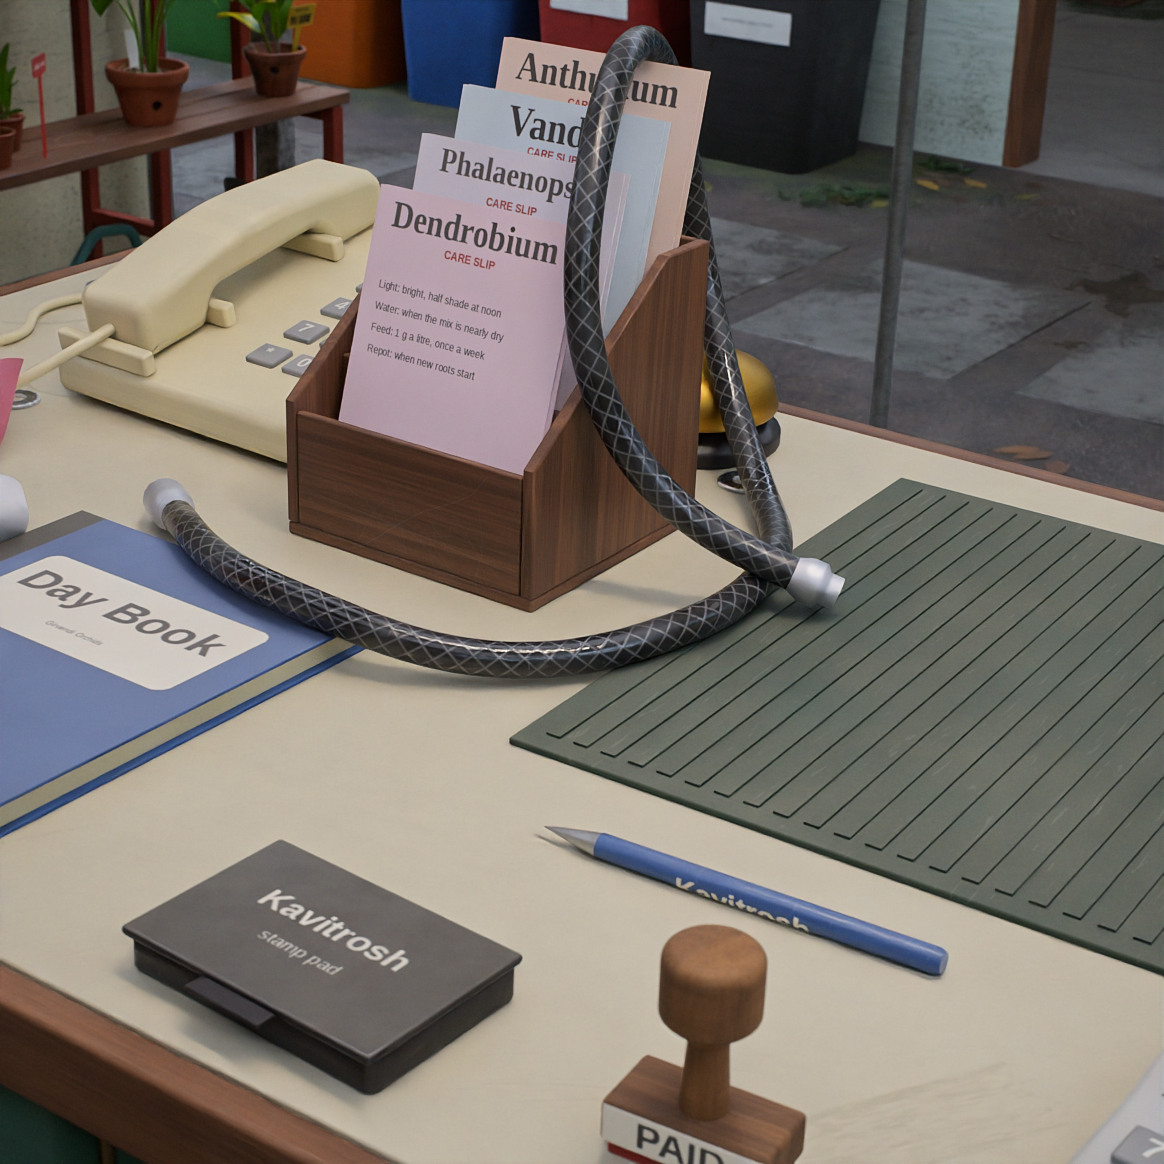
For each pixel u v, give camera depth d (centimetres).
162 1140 64.6
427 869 74.4
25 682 82.7
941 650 89.6
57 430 109.4
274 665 84.6
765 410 108.1
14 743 78.6
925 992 68.9
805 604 91.5
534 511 90.5
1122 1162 59.3
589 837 75.1
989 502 104.0
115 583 90.7
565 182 93.6
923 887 74.1
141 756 80.3
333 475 96.3
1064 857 75.8
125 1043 65.3
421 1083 64.1
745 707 84.6
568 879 74.1
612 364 92.4
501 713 84.5
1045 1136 62.8
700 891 73.1
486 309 93.4
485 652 85.5
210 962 66.4
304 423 96.3
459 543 93.3
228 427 106.5
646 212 94.3
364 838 76.0
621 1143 61.0
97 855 74.5
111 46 430.4
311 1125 62.3
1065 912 72.5
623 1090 61.2
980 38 523.6
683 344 96.6
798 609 92.9
